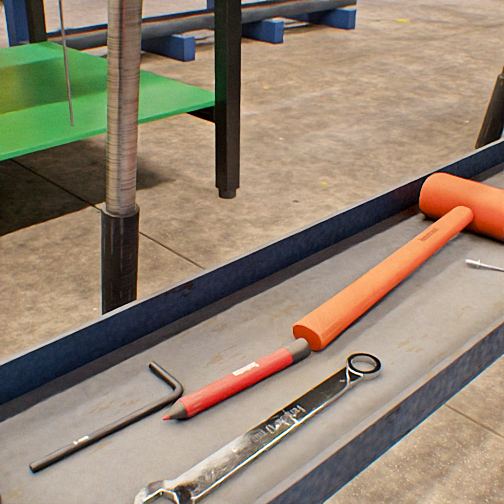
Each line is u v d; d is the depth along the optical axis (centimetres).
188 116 222.9
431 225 70.3
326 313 56.9
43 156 190.7
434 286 65.3
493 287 65.2
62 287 130.5
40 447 46.4
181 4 418.4
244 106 233.1
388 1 439.7
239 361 55.0
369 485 88.7
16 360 49.5
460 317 60.7
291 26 359.3
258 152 194.6
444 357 55.6
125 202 56.2
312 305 62.2
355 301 58.6
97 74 177.3
